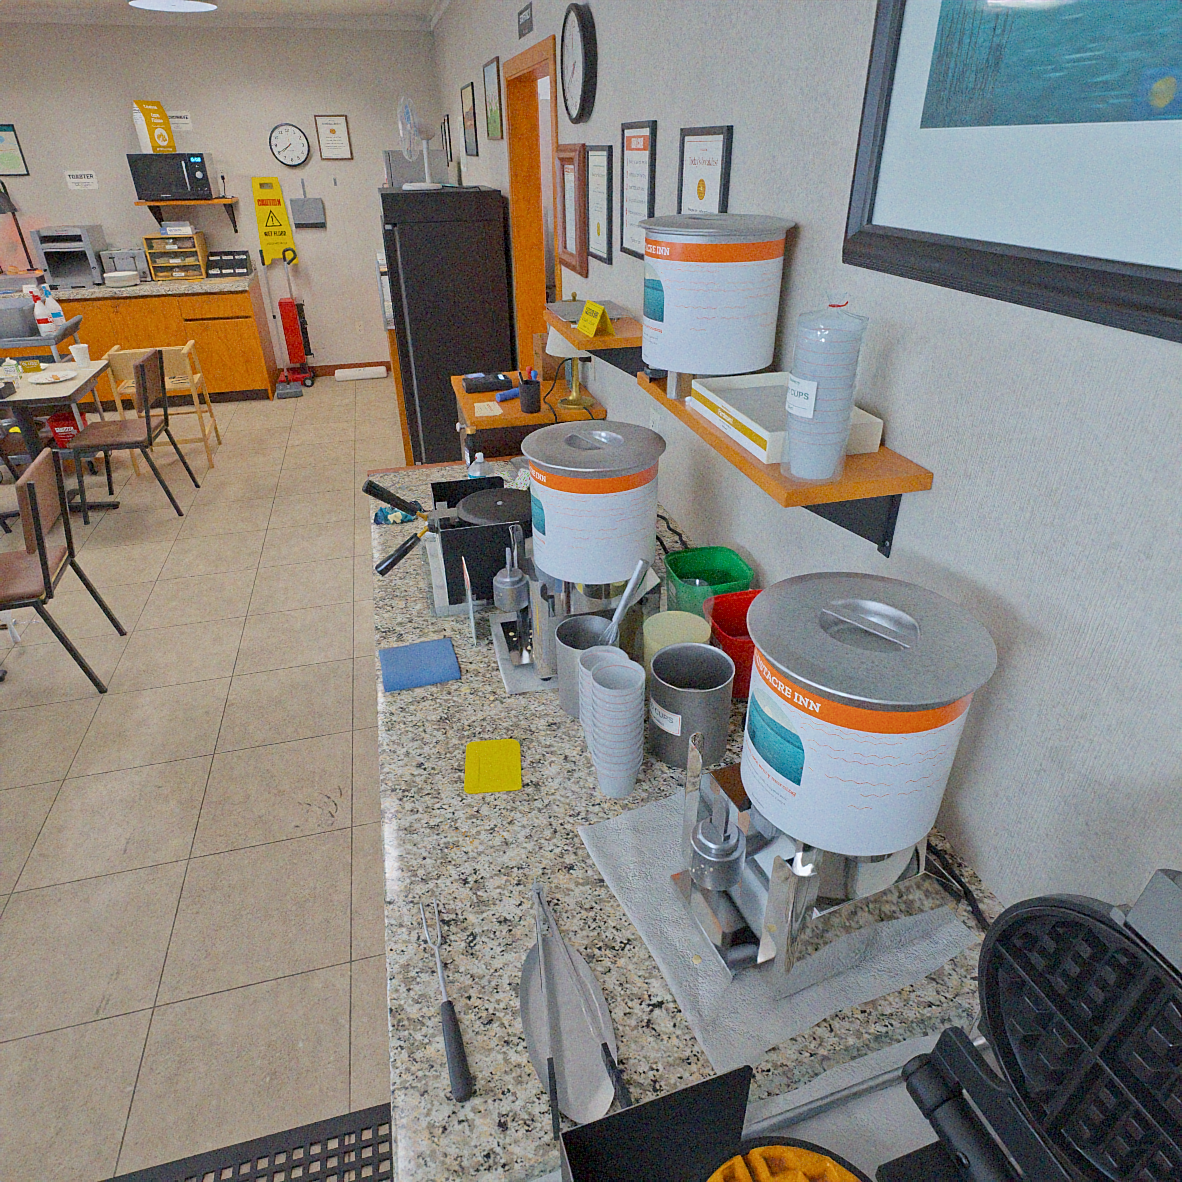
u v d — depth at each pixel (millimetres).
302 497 4527
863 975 924
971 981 921
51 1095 1674
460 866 1076
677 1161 705
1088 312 750
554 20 2549
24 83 5474
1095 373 775
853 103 1091
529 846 1106
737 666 1354
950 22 882
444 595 1710
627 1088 821
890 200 1025
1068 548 836
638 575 1276
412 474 2368
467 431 2316
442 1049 858
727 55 1430
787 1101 802
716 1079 654
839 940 881
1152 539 740
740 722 1337
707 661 1273
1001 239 854
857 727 760
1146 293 678
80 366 4244
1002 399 898
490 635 1584
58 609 3451
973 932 978
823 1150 643
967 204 895
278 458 5103
